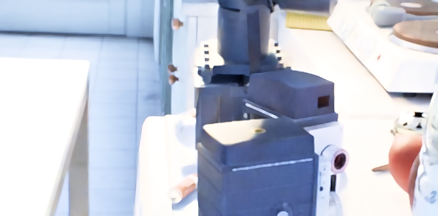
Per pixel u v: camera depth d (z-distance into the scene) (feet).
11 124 3.194
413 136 3.043
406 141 3.023
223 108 3.140
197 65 3.102
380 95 4.330
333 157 2.731
